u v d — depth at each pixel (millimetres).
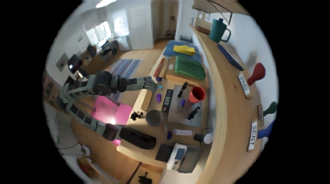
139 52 2444
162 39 3249
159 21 2434
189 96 447
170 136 354
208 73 614
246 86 55
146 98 502
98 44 1644
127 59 2216
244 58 139
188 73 515
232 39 195
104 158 674
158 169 725
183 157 233
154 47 2653
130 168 682
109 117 660
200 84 522
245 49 111
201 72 553
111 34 1975
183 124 393
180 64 550
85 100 1360
